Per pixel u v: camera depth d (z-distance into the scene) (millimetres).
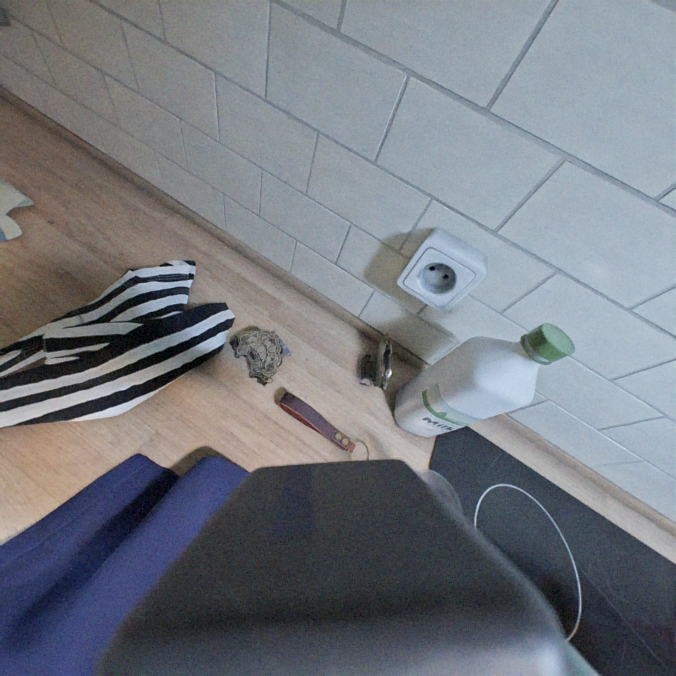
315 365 385
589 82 173
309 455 311
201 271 424
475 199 247
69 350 267
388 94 229
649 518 400
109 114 417
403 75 216
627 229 209
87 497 233
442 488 329
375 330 435
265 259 455
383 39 208
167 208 487
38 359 273
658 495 369
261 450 298
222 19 254
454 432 383
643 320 245
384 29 204
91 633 165
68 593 192
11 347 280
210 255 450
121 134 434
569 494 380
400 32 201
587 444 373
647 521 400
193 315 343
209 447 285
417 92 218
